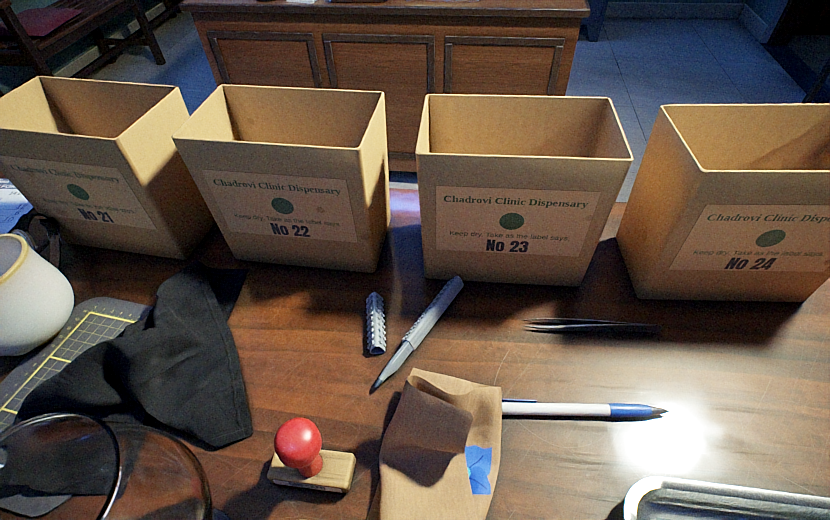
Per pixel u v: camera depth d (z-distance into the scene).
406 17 1.508
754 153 0.409
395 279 0.458
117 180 0.410
